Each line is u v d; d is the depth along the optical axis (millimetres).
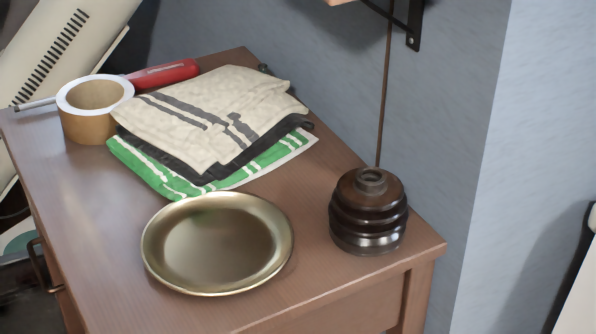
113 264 829
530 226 906
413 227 878
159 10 1636
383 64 896
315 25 1018
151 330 756
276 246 849
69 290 800
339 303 852
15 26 1771
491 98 738
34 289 1341
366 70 935
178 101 990
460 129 799
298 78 1117
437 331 978
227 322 764
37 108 1074
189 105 982
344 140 1046
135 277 814
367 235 817
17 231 1644
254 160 957
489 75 731
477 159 789
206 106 981
